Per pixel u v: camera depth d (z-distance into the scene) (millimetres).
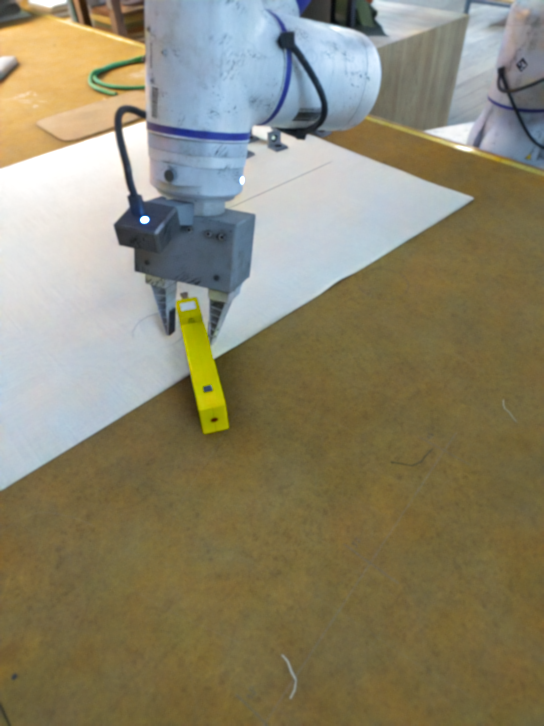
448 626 389
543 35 952
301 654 379
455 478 478
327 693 361
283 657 378
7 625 401
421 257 731
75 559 436
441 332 619
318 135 1044
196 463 500
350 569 422
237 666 375
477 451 498
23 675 376
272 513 460
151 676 372
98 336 633
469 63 3918
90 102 1240
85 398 564
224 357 603
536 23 947
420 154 969
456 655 375
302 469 491
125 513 465
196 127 441
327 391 559
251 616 399
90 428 534
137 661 380
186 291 693
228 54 421
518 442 503
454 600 402
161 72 428
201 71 420
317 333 626
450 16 2099
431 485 474
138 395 564
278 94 471
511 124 1074
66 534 453
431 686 362
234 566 427
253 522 454
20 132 1121
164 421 538
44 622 401
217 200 489
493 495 464
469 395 548
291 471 490
